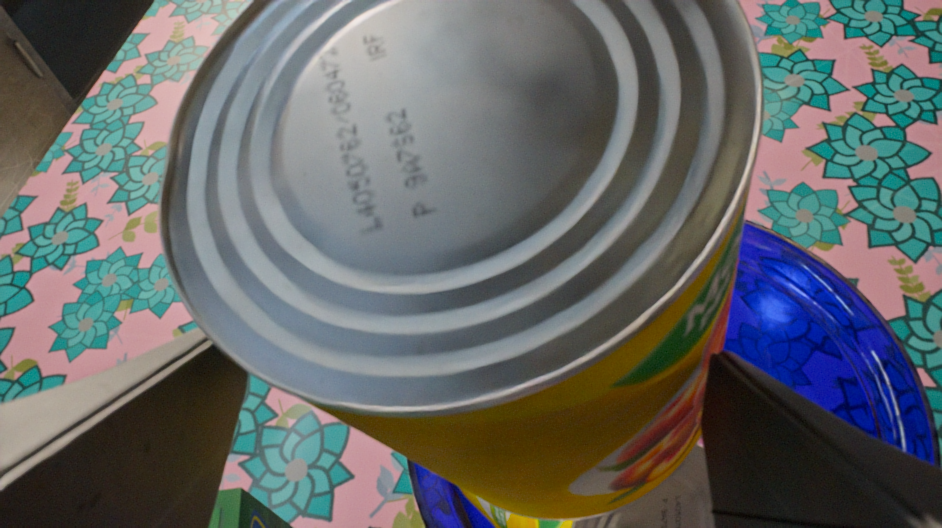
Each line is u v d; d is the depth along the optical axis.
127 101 0.703
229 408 0.096
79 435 0.061
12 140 0.835
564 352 0.070
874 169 0.543
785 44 0.632
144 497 0.074
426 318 0.076
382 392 0.073
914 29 0.622
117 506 0.068
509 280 0.075
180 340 0.086
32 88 0.852
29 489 0.055
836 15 0.645
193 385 0.083
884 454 0.069
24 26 1.271
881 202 0.525
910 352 0.457
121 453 0.068
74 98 1.103
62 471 0.059
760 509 0.082
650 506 0.258
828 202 0.531
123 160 0.655
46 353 0.543
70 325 0.555
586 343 0.070
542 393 0.071
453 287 0.076
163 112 0.687
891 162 0.544
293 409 0.490
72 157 0.666
